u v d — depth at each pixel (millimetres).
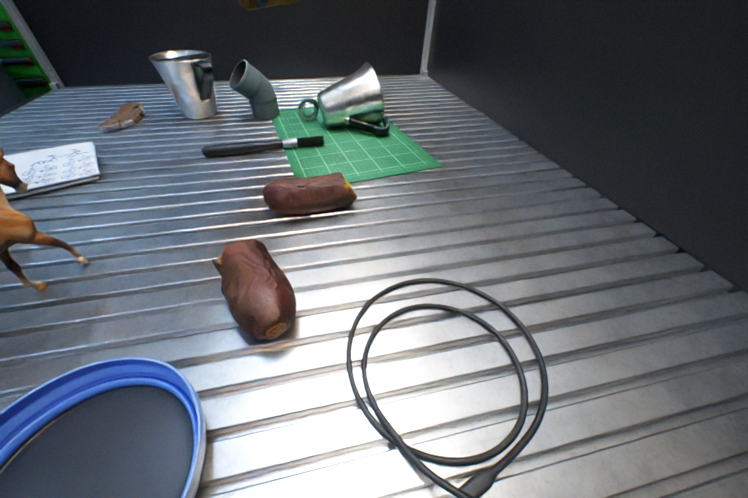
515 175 602
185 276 388
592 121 552
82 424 257
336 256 420
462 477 247
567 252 435
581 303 367
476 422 278
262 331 287
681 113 424
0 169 317
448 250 434
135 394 277
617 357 315
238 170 602
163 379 281
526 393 280
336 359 308
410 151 670
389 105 912
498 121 809
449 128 782
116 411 265
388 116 841
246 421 264
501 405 278
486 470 233
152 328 331
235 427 263
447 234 460
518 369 298
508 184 584
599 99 534
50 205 499
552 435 260
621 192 519
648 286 389
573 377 298
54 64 958
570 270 421
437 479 222
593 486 234
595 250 439
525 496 229
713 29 381
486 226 487
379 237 454
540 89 658
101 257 416
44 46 925
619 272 407
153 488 226
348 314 349
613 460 247
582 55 554
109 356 306
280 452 248
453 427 274
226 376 293
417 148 683
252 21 990
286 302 303
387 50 1131
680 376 302
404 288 380
